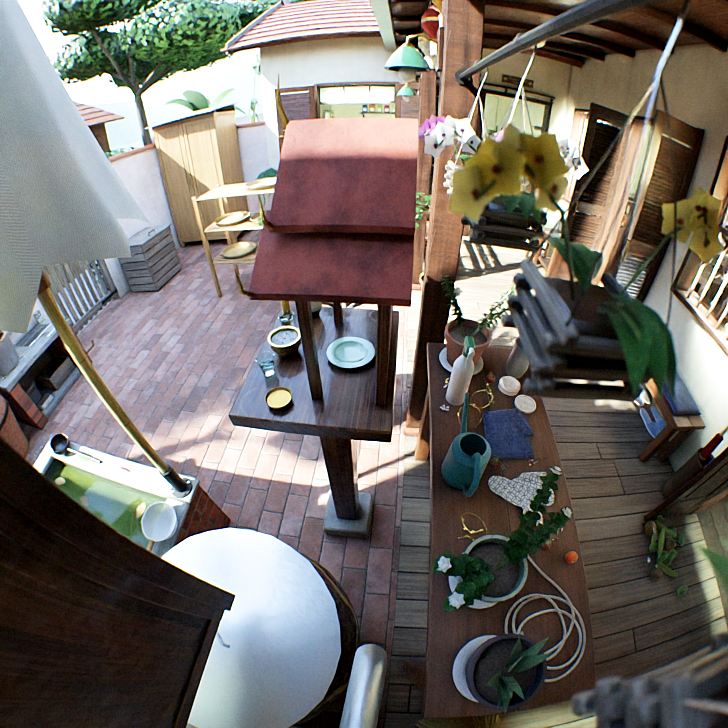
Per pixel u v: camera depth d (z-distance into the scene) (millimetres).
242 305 3052
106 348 2605
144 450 963
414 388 1693
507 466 922
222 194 2480
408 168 438
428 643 578
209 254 2840
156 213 3654
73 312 2604
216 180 3587
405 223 439
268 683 517
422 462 1825
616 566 1255
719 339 1293
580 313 224
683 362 1648
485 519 805
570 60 2274
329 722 844
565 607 598
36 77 241
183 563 730
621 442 1851
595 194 2412
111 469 1223
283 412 681
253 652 561
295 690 518
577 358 228
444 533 783
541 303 237
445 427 1039
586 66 2229
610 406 2085
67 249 399
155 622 328
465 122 379
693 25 635
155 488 1182
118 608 266
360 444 1926
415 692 947
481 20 591
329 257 462
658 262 1851
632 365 157
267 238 475
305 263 463
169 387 2242
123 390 2209
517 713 813
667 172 1405
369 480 1747
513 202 389
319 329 892
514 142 155
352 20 2627
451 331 1195
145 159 3152
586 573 1264
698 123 1123
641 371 154
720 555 73
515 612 607
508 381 1168
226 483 1708
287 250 469
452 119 384
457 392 1058
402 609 1238
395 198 440
